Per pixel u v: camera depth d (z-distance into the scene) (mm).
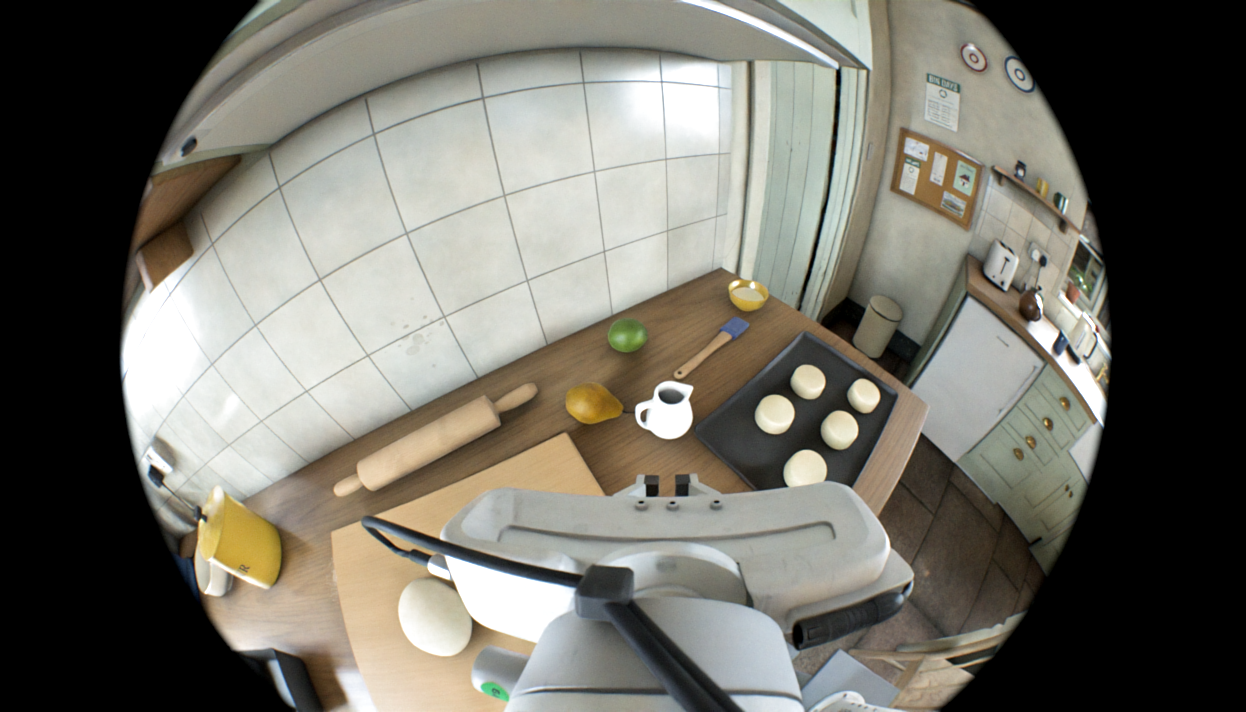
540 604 80
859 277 1670
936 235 1042
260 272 221
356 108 209
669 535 109
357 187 270
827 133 964
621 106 402
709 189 601
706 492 156
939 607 417
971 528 603
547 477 378
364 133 236
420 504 343
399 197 314
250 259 202
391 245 342
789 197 1366
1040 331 390
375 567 259
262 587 147
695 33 253
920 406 381
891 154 1068
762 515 113
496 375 553
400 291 384
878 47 590
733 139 564
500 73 286
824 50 211
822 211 1438
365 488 371
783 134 1197
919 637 364
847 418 371
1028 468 389
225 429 229
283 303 266
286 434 338
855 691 132
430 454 392
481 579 84
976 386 738
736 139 568
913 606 506
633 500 142
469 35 173
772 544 94
